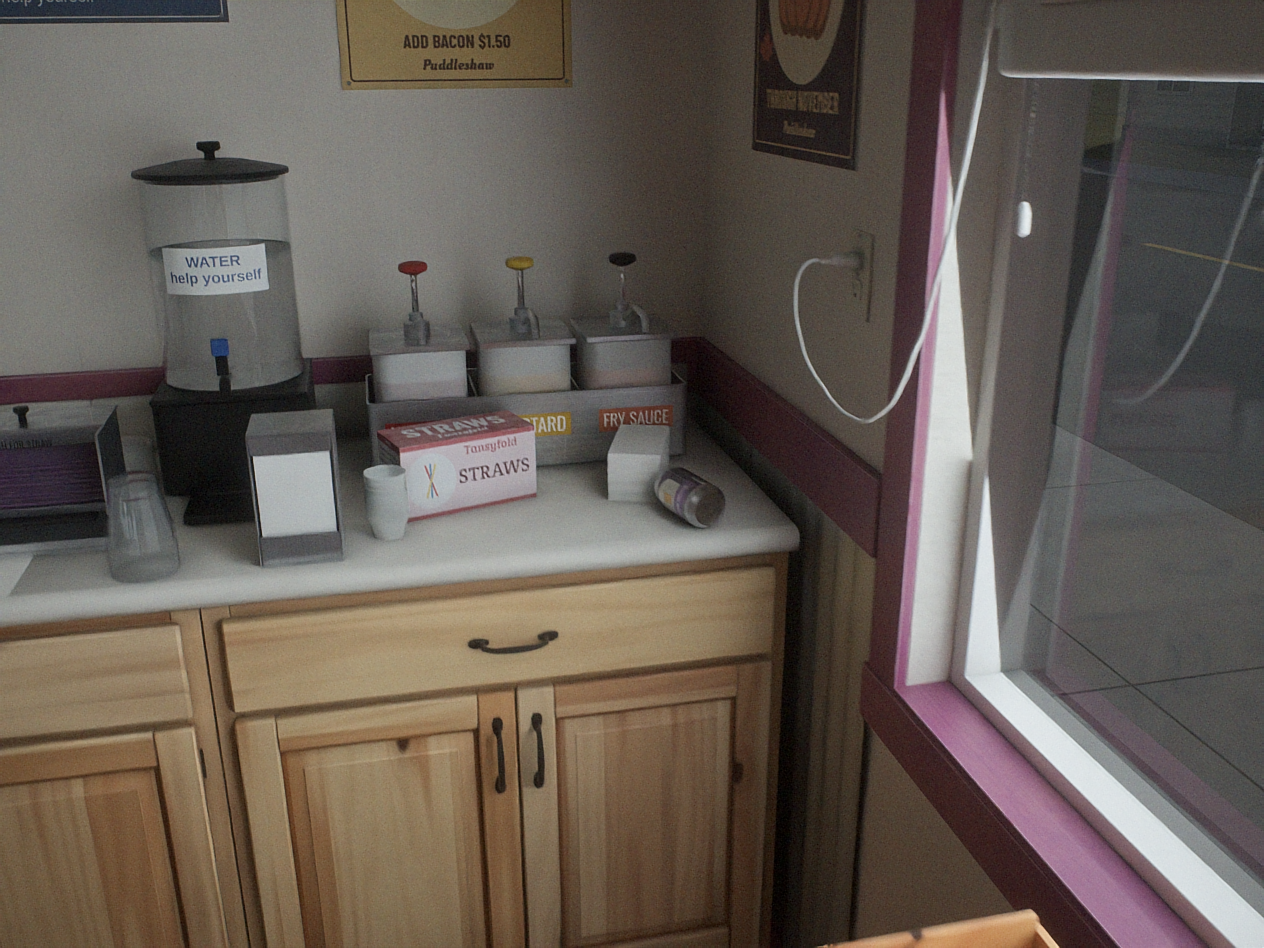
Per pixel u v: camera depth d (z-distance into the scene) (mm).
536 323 1819
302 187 2014
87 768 1597
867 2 1431
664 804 1833
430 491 1734
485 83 2022
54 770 1587
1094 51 928
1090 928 1075
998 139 1265
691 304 2242
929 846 1449
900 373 1385
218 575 1557
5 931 1651
